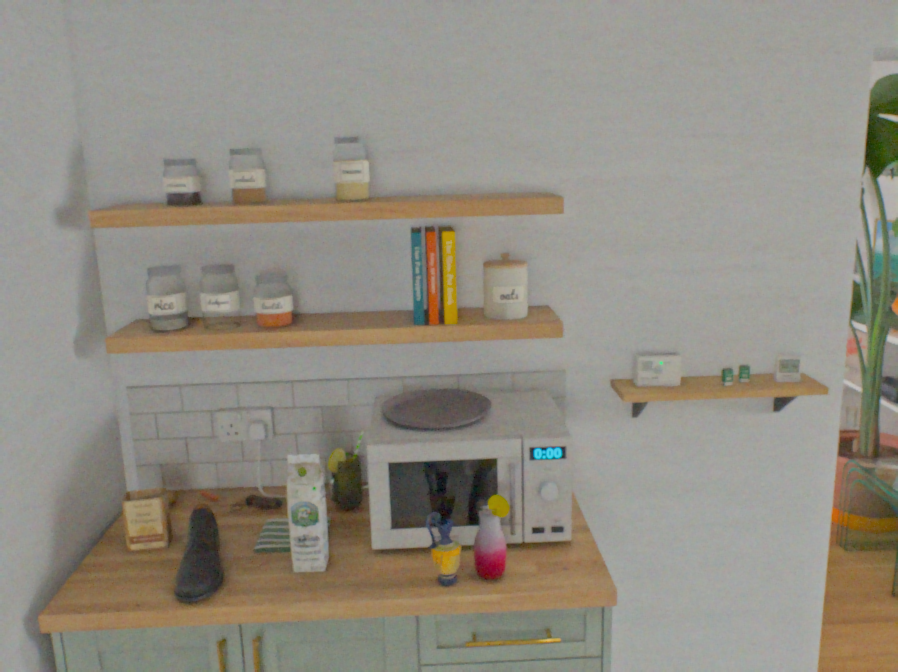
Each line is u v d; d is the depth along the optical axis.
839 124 2.085
